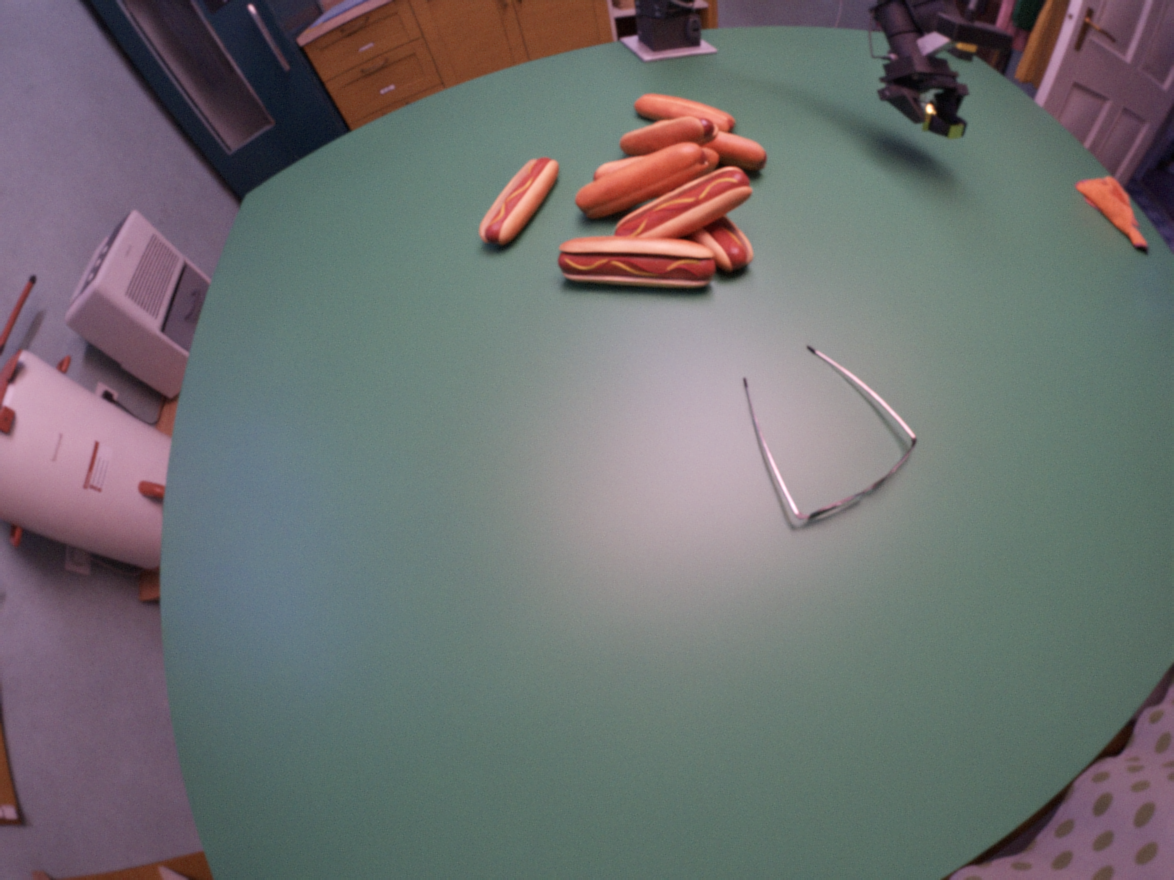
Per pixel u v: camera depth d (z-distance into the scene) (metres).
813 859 0.219
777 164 0.472
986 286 0.367
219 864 0.249
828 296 0.391
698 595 0.316
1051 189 0.411
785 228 0.430
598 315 0.420
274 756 0.304
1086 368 0.309
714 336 0.392
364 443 0.411
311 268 0.540
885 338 0.365
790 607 0.301
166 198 1.096
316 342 0.478
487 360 0.421
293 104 1.261
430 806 0.278
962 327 0.355
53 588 0.527
